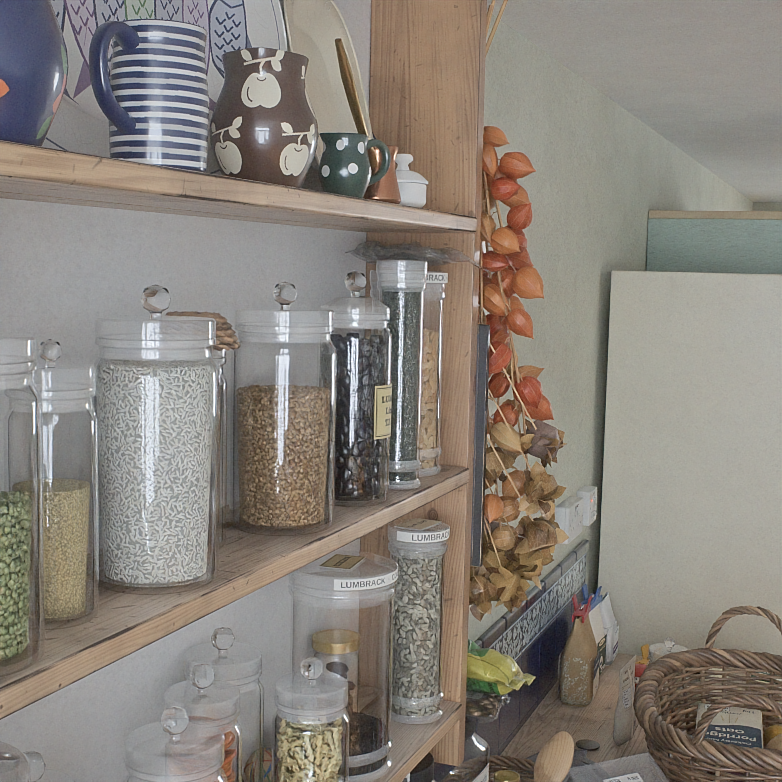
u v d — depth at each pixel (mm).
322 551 1117
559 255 2557
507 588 1608
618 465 2974
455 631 1563
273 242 1322
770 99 2890
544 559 1626
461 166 1503
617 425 2966
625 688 2381
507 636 2317
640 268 3491
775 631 2860
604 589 3016
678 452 2913
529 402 1591
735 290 2826
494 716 1648
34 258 943
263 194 966
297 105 1037
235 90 1032
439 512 1557
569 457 2765
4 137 700
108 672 1073
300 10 1316
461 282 1517
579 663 2574
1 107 690
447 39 1495
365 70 1530
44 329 960
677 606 2948
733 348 2840
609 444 2978
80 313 1003
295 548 1069
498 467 1584
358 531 1196
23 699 718
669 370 2904
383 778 1325
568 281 2649
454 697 1572
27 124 707
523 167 1533
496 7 1964
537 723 2486
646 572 2971
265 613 1359
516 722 2425
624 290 2929
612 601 3011
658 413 2924
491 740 2256
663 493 2936
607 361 3114
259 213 1072
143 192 809
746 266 3451
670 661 2341
